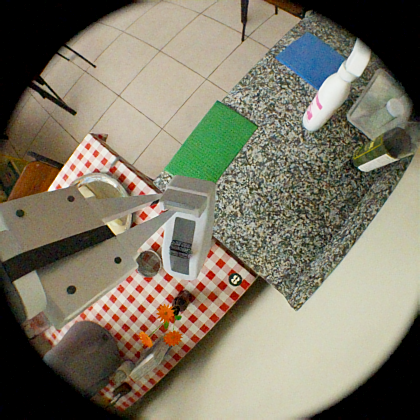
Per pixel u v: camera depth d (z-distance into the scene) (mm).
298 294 419
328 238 473
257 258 490
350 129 478
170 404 542
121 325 653
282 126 497
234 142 506
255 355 412
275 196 492
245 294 812
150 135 1470
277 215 489
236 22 1442
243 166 503
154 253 650
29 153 626
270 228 490
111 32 1572
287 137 495
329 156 481
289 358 317
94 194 682
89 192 685
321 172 482
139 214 662
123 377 579
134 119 1491
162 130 1461
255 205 496
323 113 398
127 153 1483
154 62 1499
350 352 225
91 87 1555
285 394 257
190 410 425
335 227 473
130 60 1526
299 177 487
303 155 489
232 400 343
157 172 1450
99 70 1556
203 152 514
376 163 384
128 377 642
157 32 1514
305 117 467
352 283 324
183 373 686
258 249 490
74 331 611
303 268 477
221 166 507
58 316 115
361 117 474
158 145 1459
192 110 1443
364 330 232
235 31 1439
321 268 415
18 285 96
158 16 1525
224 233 501
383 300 240
